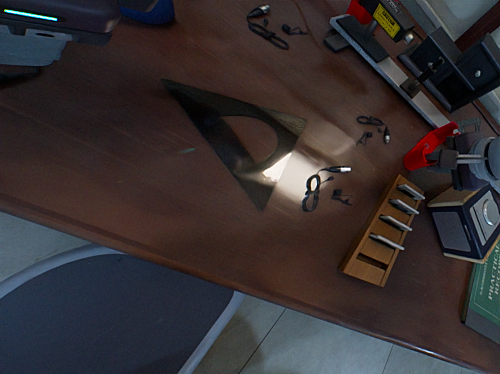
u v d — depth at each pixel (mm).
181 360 437
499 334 393
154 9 196
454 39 640
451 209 338
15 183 139
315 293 230
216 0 261
